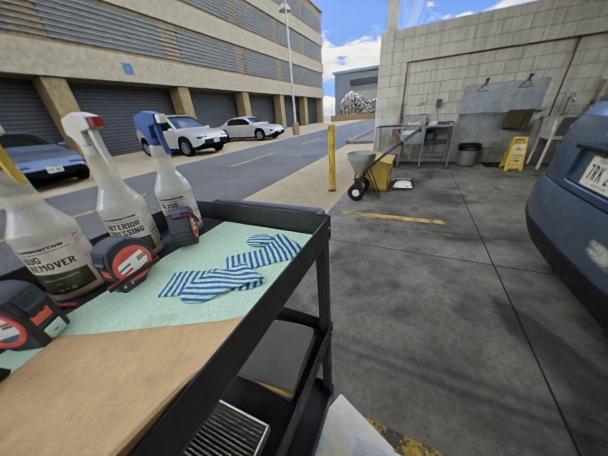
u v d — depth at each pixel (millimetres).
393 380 1089
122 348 305
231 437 496
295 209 645
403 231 2391
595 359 1103
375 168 3500
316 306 1547
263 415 549
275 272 439
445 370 1112
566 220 1189
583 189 1156
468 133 4695
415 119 4406
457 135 4789
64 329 348
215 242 567
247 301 372
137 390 255
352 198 3317
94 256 384
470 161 4548
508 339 1230
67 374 277
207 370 225
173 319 350
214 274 424
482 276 1688
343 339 1306
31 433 223
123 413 235
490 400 986
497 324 1317
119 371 276
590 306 1047
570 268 1137
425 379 1082
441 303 1488
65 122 407
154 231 531
